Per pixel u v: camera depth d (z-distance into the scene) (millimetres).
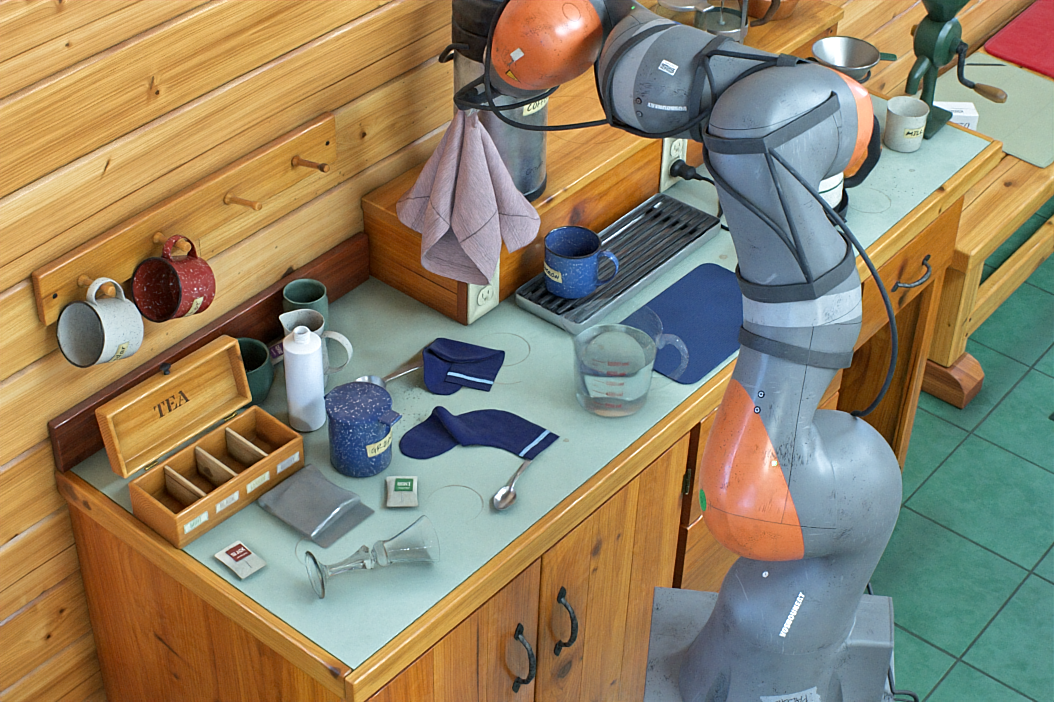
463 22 2454
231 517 2292
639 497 2503
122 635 2503
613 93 2022
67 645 2546
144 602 2393
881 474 1945
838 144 1865
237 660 2277
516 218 2528
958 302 3748
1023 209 3727
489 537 2265
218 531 2271
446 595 2184
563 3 2101
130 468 2270
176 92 2249
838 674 2109
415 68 2626
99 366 2353
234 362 2365
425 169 2513
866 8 3768
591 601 2527
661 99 1974
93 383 2358
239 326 2521
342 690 2090
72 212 2194
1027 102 4081
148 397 2285
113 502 2313
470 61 2484
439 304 2645
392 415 2303
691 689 2189
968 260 3586
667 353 2569
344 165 2586
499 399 2490
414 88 2638
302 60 2413
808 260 1875
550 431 2434
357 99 2550
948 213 3035
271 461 2307
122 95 2176
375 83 2561
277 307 2572
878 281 1840
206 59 2266
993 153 3053
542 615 2418
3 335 2188
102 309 2200
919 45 2975
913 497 3644
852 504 1930
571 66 2119
